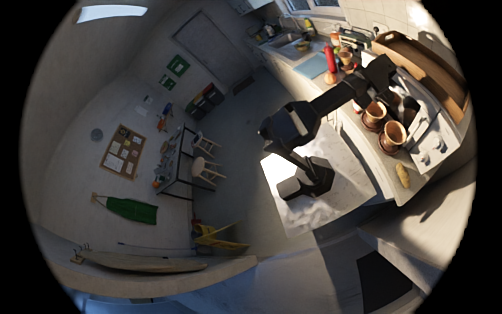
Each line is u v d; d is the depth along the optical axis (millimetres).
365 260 578
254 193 1596
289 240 1117
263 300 856
